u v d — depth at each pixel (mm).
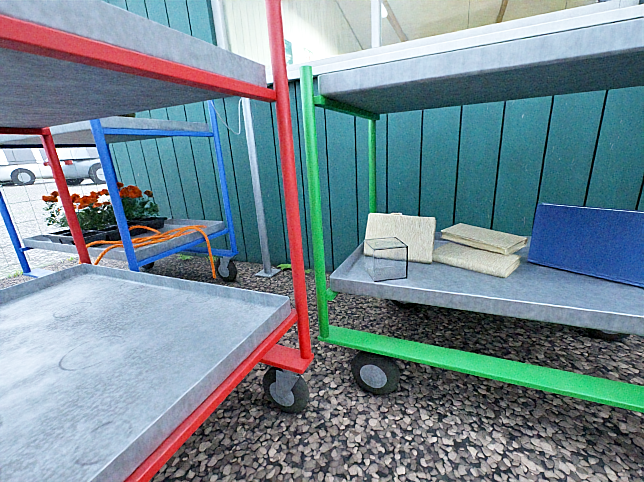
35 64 313
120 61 281
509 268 758
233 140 1560
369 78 554
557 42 437
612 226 663
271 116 1434
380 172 1300
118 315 673
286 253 1647
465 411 702
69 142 1347
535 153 1059
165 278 789
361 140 1293
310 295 1315
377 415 706
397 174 1273
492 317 1067
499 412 694
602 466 568
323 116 1329
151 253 1083
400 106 828
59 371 501
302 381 689
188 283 756
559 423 658
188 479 591
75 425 395
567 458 586
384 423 684
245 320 620
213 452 642
